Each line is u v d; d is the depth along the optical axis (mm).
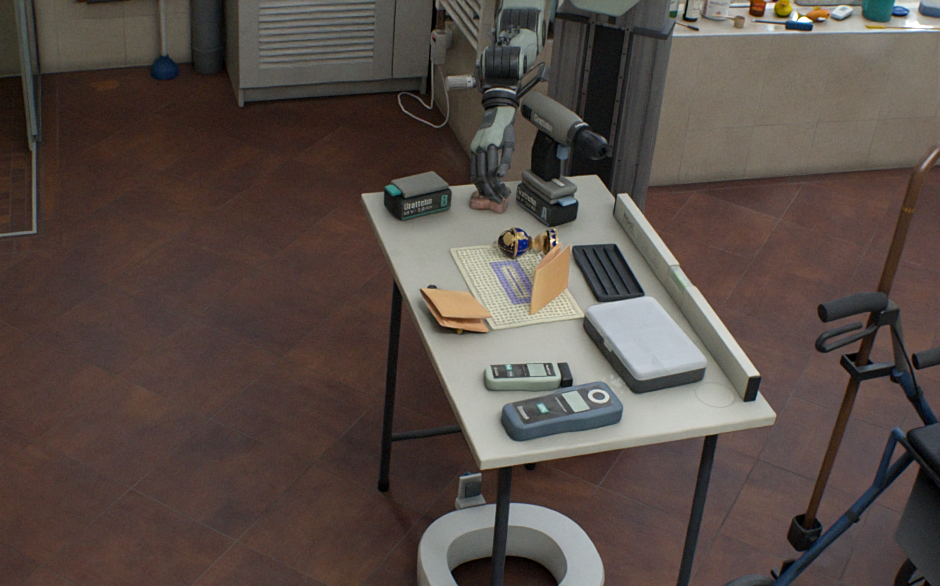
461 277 2268
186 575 2655
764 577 2521
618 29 2857
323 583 2673
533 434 1908
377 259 3739
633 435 1942
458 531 2697
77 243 3687
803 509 2979
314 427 3093
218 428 3060
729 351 2065
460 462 3031
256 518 2817
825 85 4226
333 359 3325
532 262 2321
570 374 2021
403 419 3146
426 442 3082
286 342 3369
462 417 1947
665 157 4200
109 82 4604
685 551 2209
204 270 3621
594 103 2974
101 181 3998
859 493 3039
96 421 3040
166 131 4311
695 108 4123
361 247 3787
